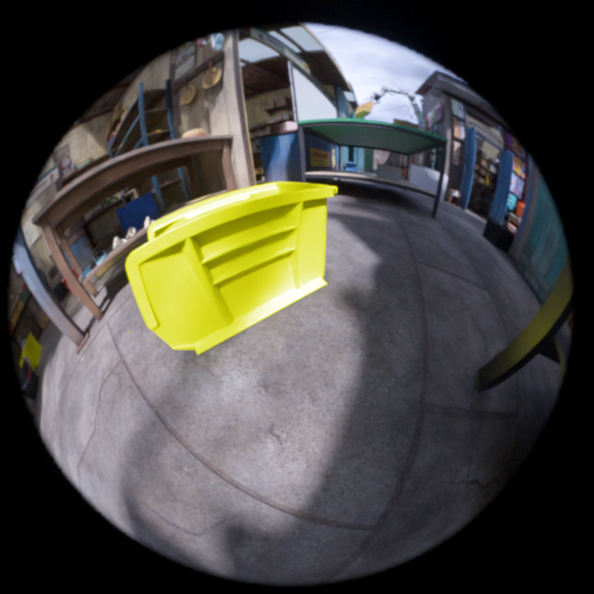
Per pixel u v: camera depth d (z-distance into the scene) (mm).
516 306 289
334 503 124
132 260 166
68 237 731
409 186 935
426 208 1276
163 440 191
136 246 1117
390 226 771
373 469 156
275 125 1373
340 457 182
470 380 207
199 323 320
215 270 285
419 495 90
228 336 358
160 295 229
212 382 287
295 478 164
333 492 140
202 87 332
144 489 93
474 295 373
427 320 338
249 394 270
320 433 215
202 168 973
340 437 206
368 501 114
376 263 518
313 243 378
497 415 116
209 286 281
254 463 183
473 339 270
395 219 869
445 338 294
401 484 122
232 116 585
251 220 267
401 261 523
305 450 197
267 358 320
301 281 435
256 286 365
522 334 89
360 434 204
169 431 208
